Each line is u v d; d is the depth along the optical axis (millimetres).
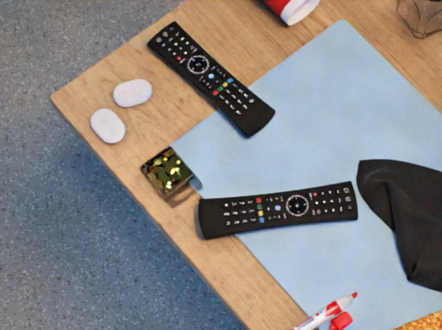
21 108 2424
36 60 2473
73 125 1587
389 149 1569
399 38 1647
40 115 2417
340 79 1614
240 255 1506
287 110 1593
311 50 1634
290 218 1500
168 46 1613
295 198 1512
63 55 2479
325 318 1452
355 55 1631
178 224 1524
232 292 1485
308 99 1601
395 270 1495
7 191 2343
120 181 1555
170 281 2263
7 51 2482
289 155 1564
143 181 1550
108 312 2236
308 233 1516
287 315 1472
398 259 1501
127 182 1550
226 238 1516
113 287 2258
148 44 1618
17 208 2328
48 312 2236
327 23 1657
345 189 1518
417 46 1641
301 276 1491
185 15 1661
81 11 2526
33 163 2370
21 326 2223
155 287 2258
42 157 2376
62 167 2367
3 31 2504
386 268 1496
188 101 1602
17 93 2439
